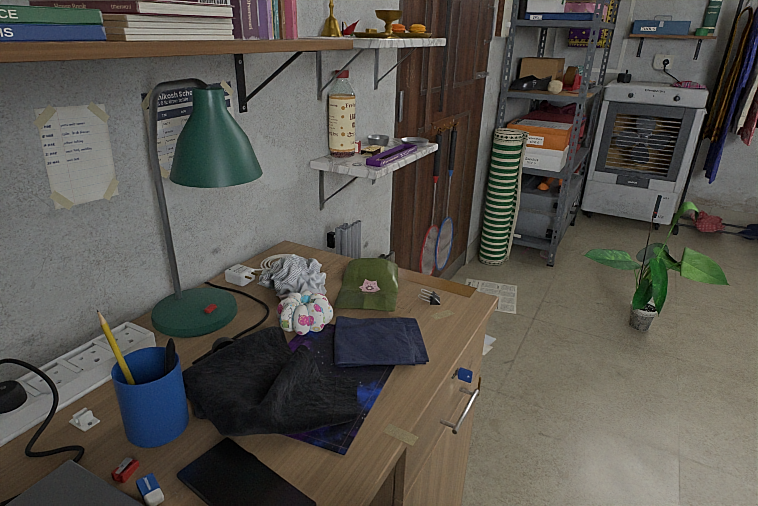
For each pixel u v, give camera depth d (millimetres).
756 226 3323
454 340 848
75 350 736
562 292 2569
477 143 2540
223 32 675
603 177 3404
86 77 738
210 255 1045
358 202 1564
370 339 826
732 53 3212
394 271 1036
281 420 627
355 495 562
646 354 2087
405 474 732
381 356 783
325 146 1332
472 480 1480
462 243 2704
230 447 610
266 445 626
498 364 2000
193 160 679
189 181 684
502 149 2562
